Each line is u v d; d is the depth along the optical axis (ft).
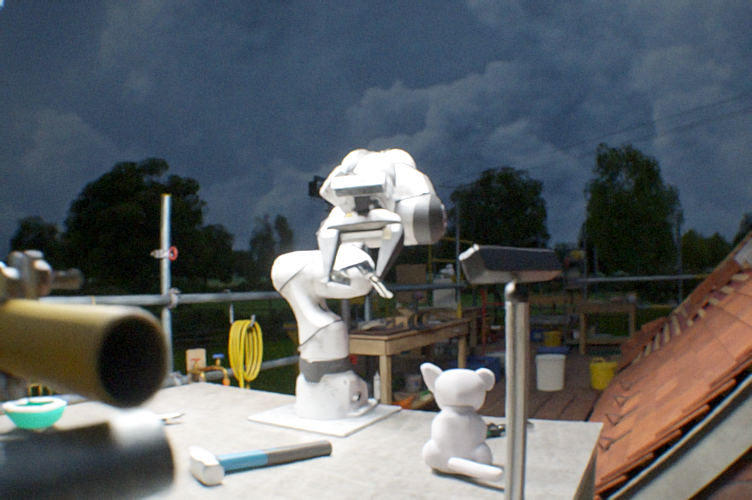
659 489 4.241
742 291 6.221
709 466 4.030
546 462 2.903
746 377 3.985
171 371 8.707
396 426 3.871
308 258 4.137
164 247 8.768
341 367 4.064
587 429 3.493
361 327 13.312
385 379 11.844
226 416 4.115
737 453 3.911
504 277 1.807
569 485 2.515
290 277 4.130
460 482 2.688
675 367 6.142
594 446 3.120
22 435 0.647
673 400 4.805
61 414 3.359
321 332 4.031
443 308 22.271
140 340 0.832
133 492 0.731
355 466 2.994
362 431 3.749
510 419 1.859
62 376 0.732
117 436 0.748
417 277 21.746
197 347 92.878
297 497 2.509
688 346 6.773
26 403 3.402
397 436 3.608
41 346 0.762
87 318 0.740
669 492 4.191
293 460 3.056
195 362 8.507
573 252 28.450
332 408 3.980
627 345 16.120
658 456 4.347
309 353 4.050
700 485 4.052
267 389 58.026
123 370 0.850
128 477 0.723
